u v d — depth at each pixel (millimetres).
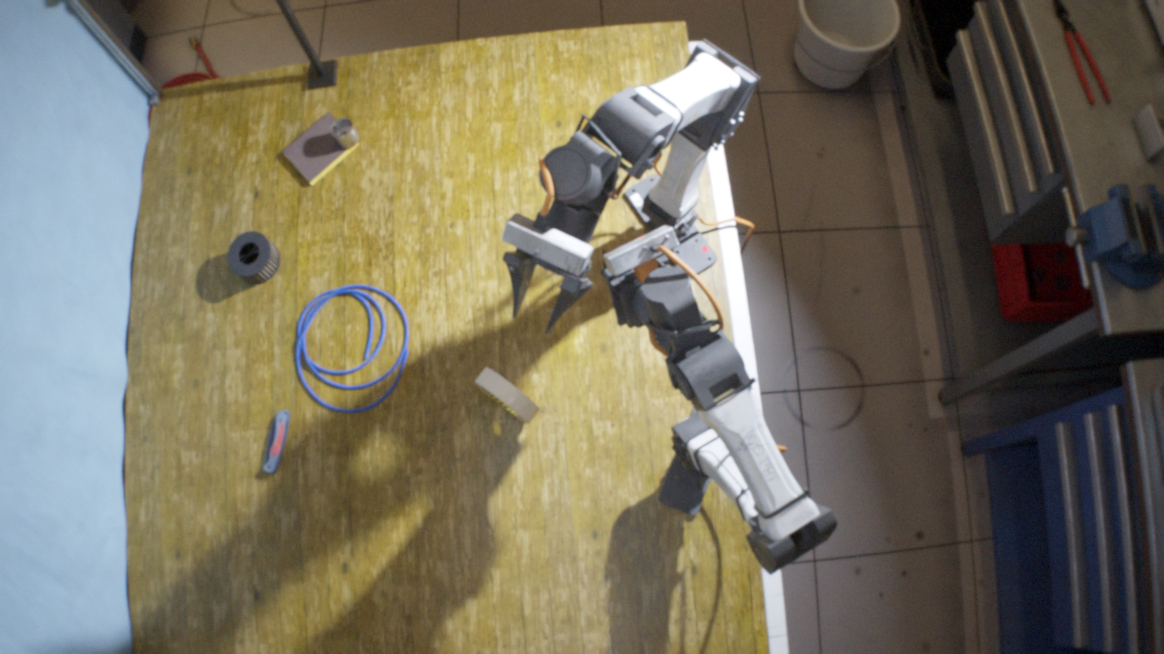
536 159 1514
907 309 2207
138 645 1294
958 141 2153
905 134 2347
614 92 1548
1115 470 1356
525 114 1540
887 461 2101
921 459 2099
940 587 2008
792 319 2208
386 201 1501
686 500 1338
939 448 2105
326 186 1513
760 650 1280
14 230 1093
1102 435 1404
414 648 1294
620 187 984
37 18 1138
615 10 2478
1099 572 1396
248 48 2489
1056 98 1378
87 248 1324
